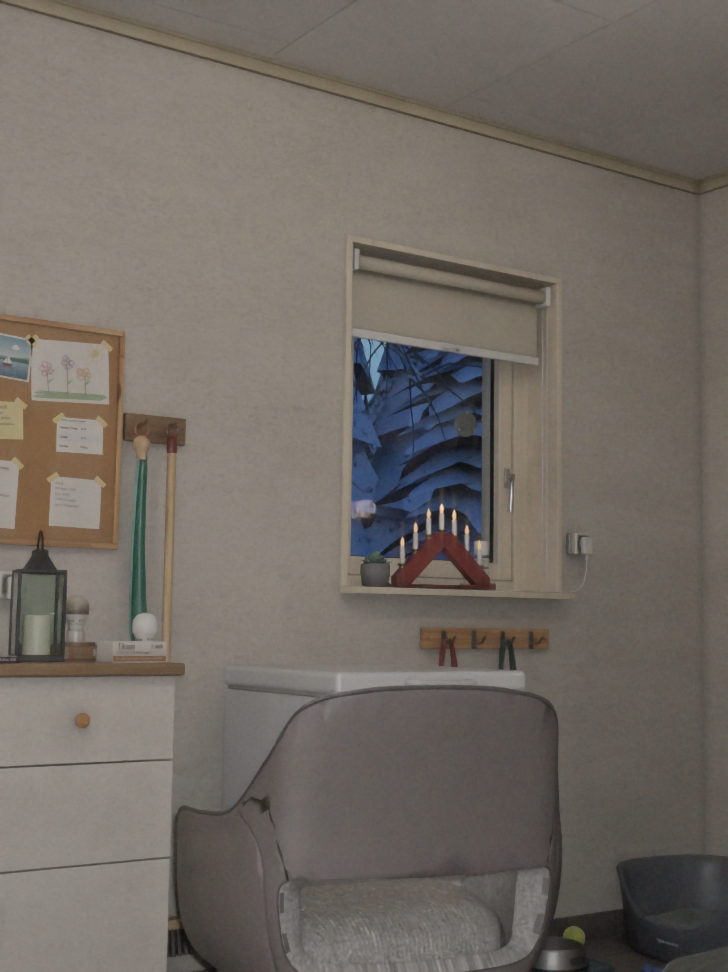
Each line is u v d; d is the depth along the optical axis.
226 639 3.525
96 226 3.407
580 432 4.293
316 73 3.800
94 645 3.153
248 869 2.012
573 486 4.258
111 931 2.863
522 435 4.327
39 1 3.352
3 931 2.734
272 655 3.599
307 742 1.994
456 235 4.067
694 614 4.524
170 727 2.976
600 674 4.263
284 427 3.674
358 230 3.864
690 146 4.350
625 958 3.932
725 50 3.626
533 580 4.264
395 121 3.969
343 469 3.760
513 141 4.208
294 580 3.655
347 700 2.000
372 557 3.782
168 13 3.455
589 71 3.776
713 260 4.618
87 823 2.852
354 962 2.050
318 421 3.738
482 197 4.136
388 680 3.053
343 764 2.007
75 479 3.311
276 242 3.705
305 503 3.694
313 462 3.718
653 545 4.439
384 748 2.024
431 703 2.042
